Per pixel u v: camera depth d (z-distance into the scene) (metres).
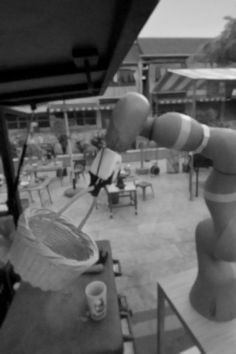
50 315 0.911
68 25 0.293
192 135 0.779
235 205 0.889
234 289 1.003
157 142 0.833
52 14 0.254
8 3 0.222
